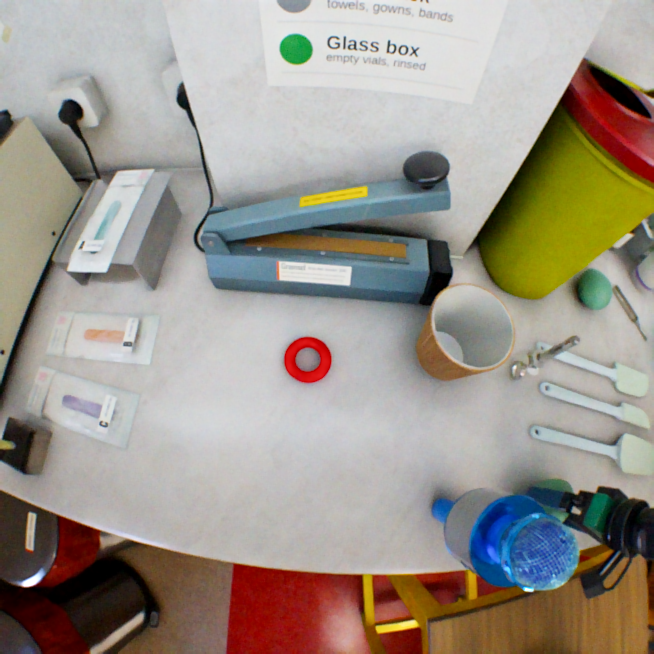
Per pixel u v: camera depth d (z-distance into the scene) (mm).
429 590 1039
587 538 316
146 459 356
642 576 332
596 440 375
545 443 376
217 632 938
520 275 425
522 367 392
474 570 191
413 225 440
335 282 417
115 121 456
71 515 314
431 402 400
